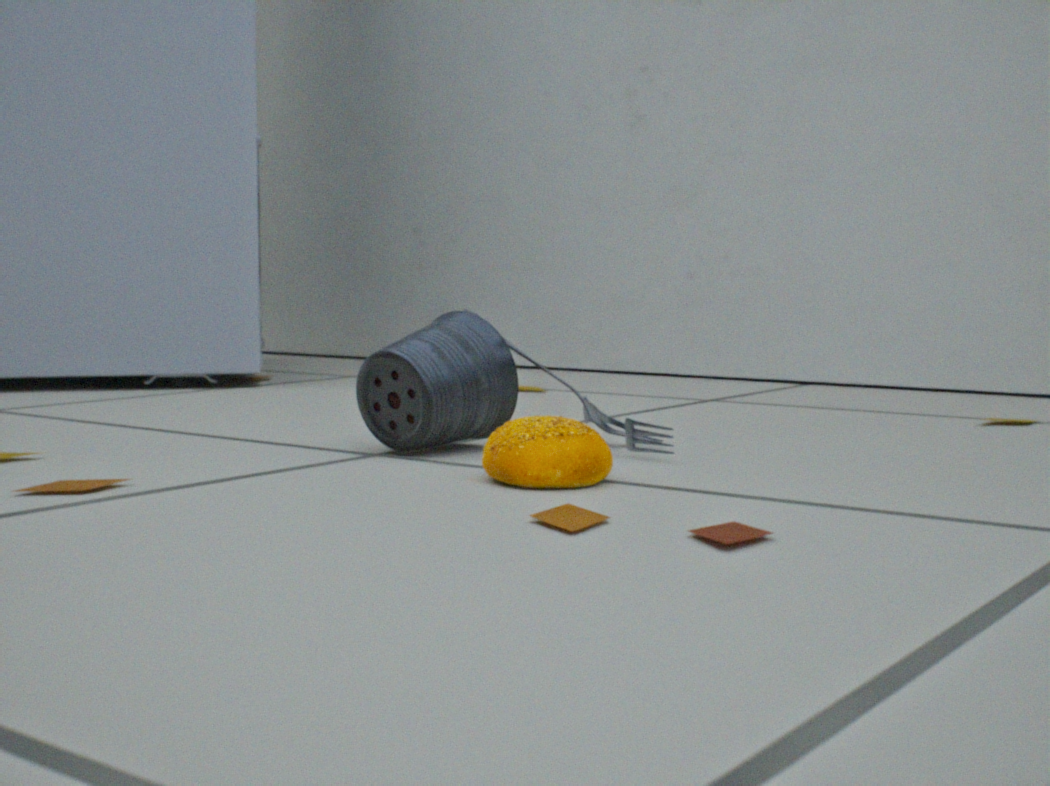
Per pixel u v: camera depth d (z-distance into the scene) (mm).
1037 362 1259
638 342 1520
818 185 1377
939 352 1314
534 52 1575
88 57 1281
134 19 1287
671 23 1465
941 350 1313
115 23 1284
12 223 1279
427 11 1667
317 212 1804
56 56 1274
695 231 1466
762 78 1405
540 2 1565
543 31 1566
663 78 1476
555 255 1579
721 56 1432
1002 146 1263
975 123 1277
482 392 866
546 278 1589
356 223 1763
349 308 1782
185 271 1320
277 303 1863
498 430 760
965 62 1278
